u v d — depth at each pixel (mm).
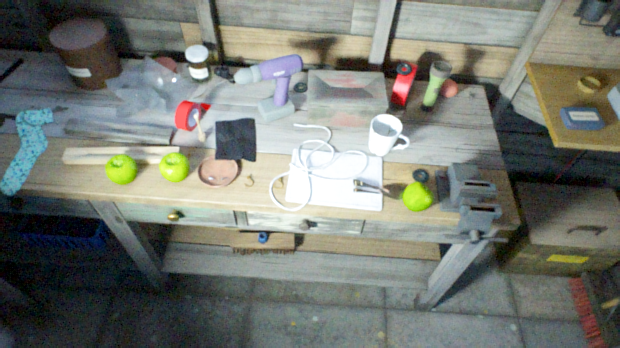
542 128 1720
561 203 1827
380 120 1243
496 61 1457
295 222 1262
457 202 1134
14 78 1378
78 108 1315
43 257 1663
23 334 1710
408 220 1165
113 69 1359
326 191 1175
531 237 1719
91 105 1325
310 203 1152
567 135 1195
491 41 1398
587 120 1202
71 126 1242
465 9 1300
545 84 1322
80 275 1868
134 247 1472
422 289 1681
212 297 1842
